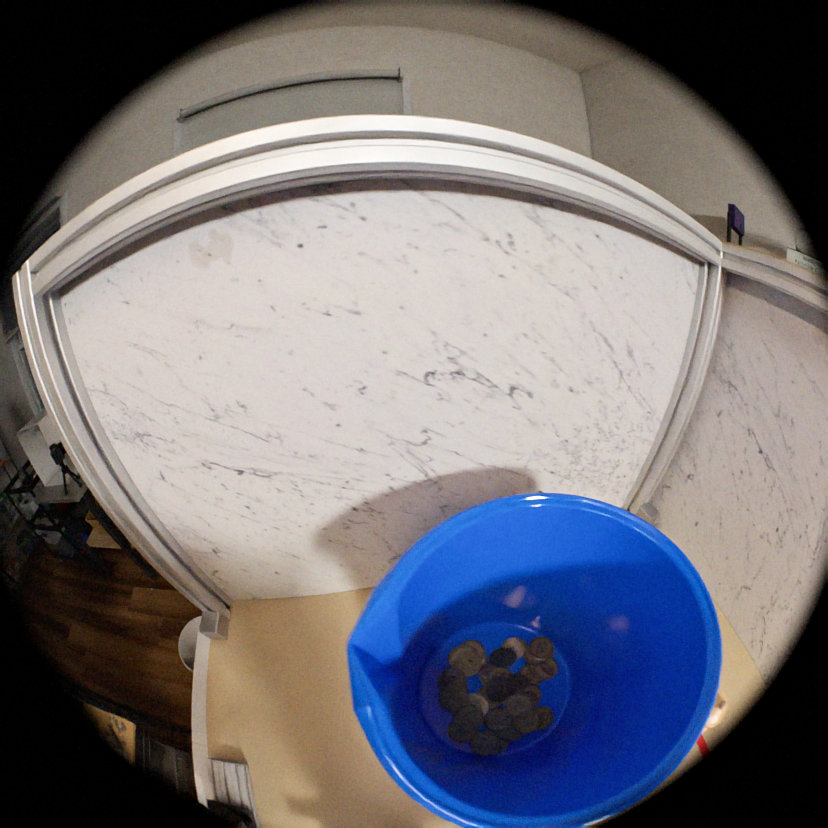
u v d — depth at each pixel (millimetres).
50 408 124
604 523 217
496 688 260
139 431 207
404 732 113
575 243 215
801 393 137
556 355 278
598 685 196
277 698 255
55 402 125
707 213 460
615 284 246
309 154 114
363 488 310
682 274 253
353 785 155
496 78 587
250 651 312
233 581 356
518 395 293
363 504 323
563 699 236
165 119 385
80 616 684
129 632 775
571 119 715
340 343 224
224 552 318
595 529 225
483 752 188
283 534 321
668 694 93
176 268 153
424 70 552
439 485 334
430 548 205
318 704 258
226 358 204
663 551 171
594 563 237
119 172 436
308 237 174
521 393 293
